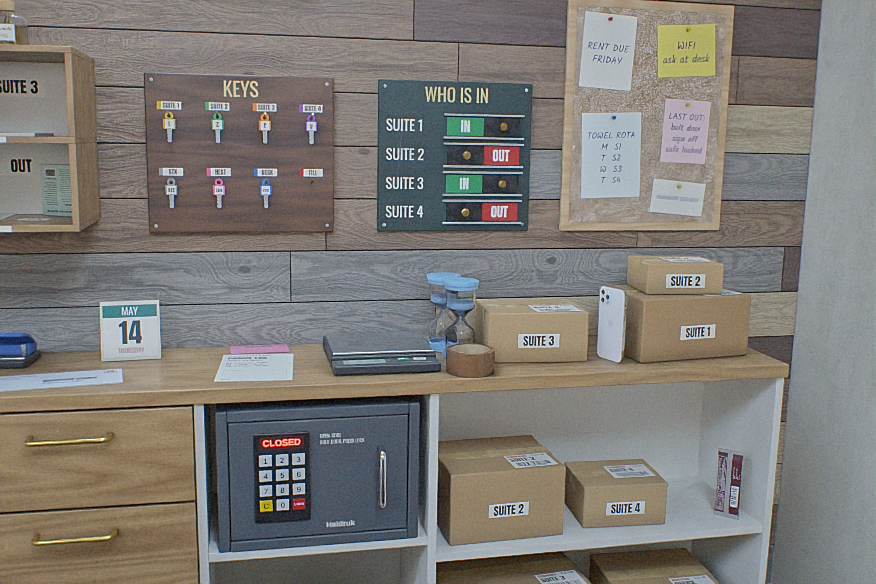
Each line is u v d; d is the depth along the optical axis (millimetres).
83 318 1943
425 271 2091
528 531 1934
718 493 2061
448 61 2017
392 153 2014
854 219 2096
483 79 2042
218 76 1900
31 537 1651
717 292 1984
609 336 1947
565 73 2073
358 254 2049
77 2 1830
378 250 2062
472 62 2030
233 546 1756
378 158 2009
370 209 2037
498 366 1883
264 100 1930
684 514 2077
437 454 1817
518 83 2061
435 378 1780
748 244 2261
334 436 1762
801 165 2255
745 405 2086
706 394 2263
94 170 1837
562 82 2083
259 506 1747
